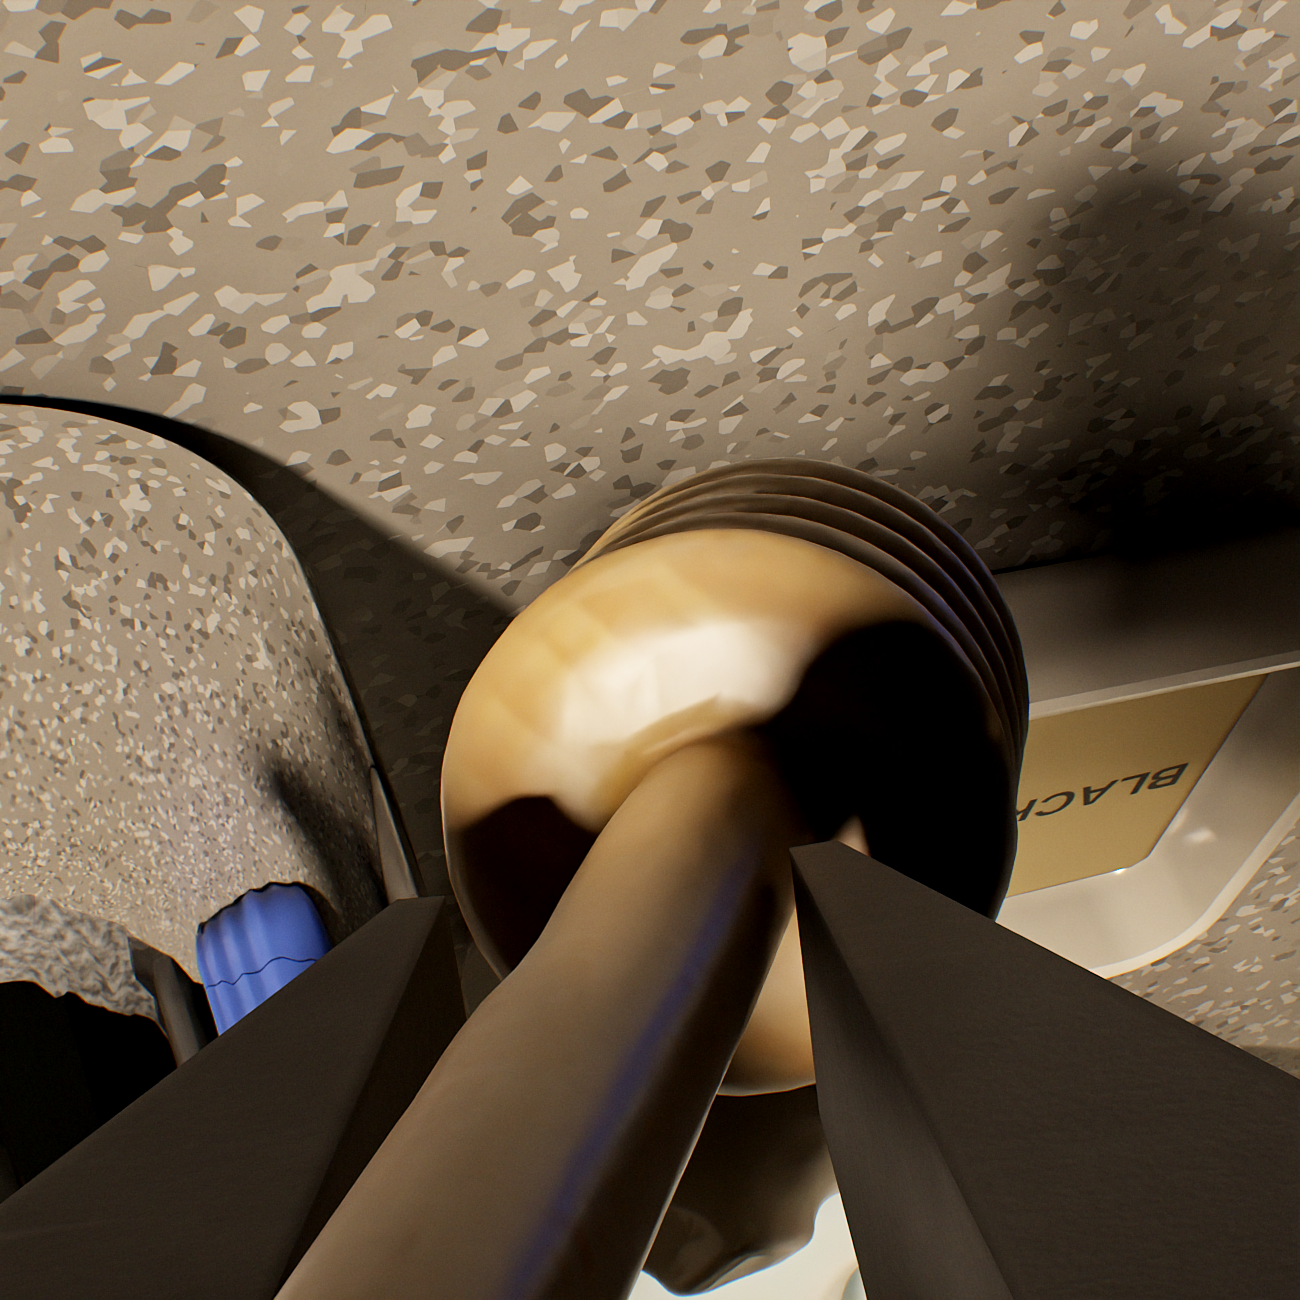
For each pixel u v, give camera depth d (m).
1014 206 0.327
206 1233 0.087
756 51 0.292
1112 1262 0.079
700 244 0.313
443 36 0.276
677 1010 0.092
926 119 0.309
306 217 0.289
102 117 0.269
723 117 0.298
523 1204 0.074
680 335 0.325
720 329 0.327
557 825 0.124
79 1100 0.257
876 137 0.309
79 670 0.275
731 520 0.129
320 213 0.289
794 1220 0.454
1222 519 0.399
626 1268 0.078
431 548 0.342
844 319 0.333
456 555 0.345
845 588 0.122
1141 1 0.306
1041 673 0.378
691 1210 0.451
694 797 0.112
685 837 0.107
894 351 0.341
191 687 0.281
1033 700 0.376
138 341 0.296
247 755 0.281
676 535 0.123
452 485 0.333
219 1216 0.088
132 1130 0.094
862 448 0.355
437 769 0.382
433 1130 0.078
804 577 0.122
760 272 0.321
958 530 0.378
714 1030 0.094
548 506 0.343
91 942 0.263
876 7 0.293
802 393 0.342
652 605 0.122
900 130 0.309
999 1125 0.087
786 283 0.324
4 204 0.274
